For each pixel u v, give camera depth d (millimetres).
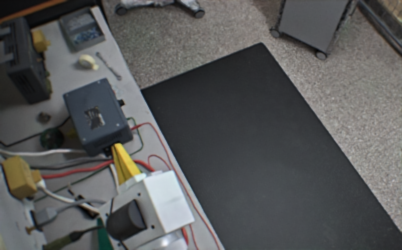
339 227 1952
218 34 2494
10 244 486
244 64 2395
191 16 2542
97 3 1642
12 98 1204
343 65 2514
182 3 2467
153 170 1141
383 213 2024
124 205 546
